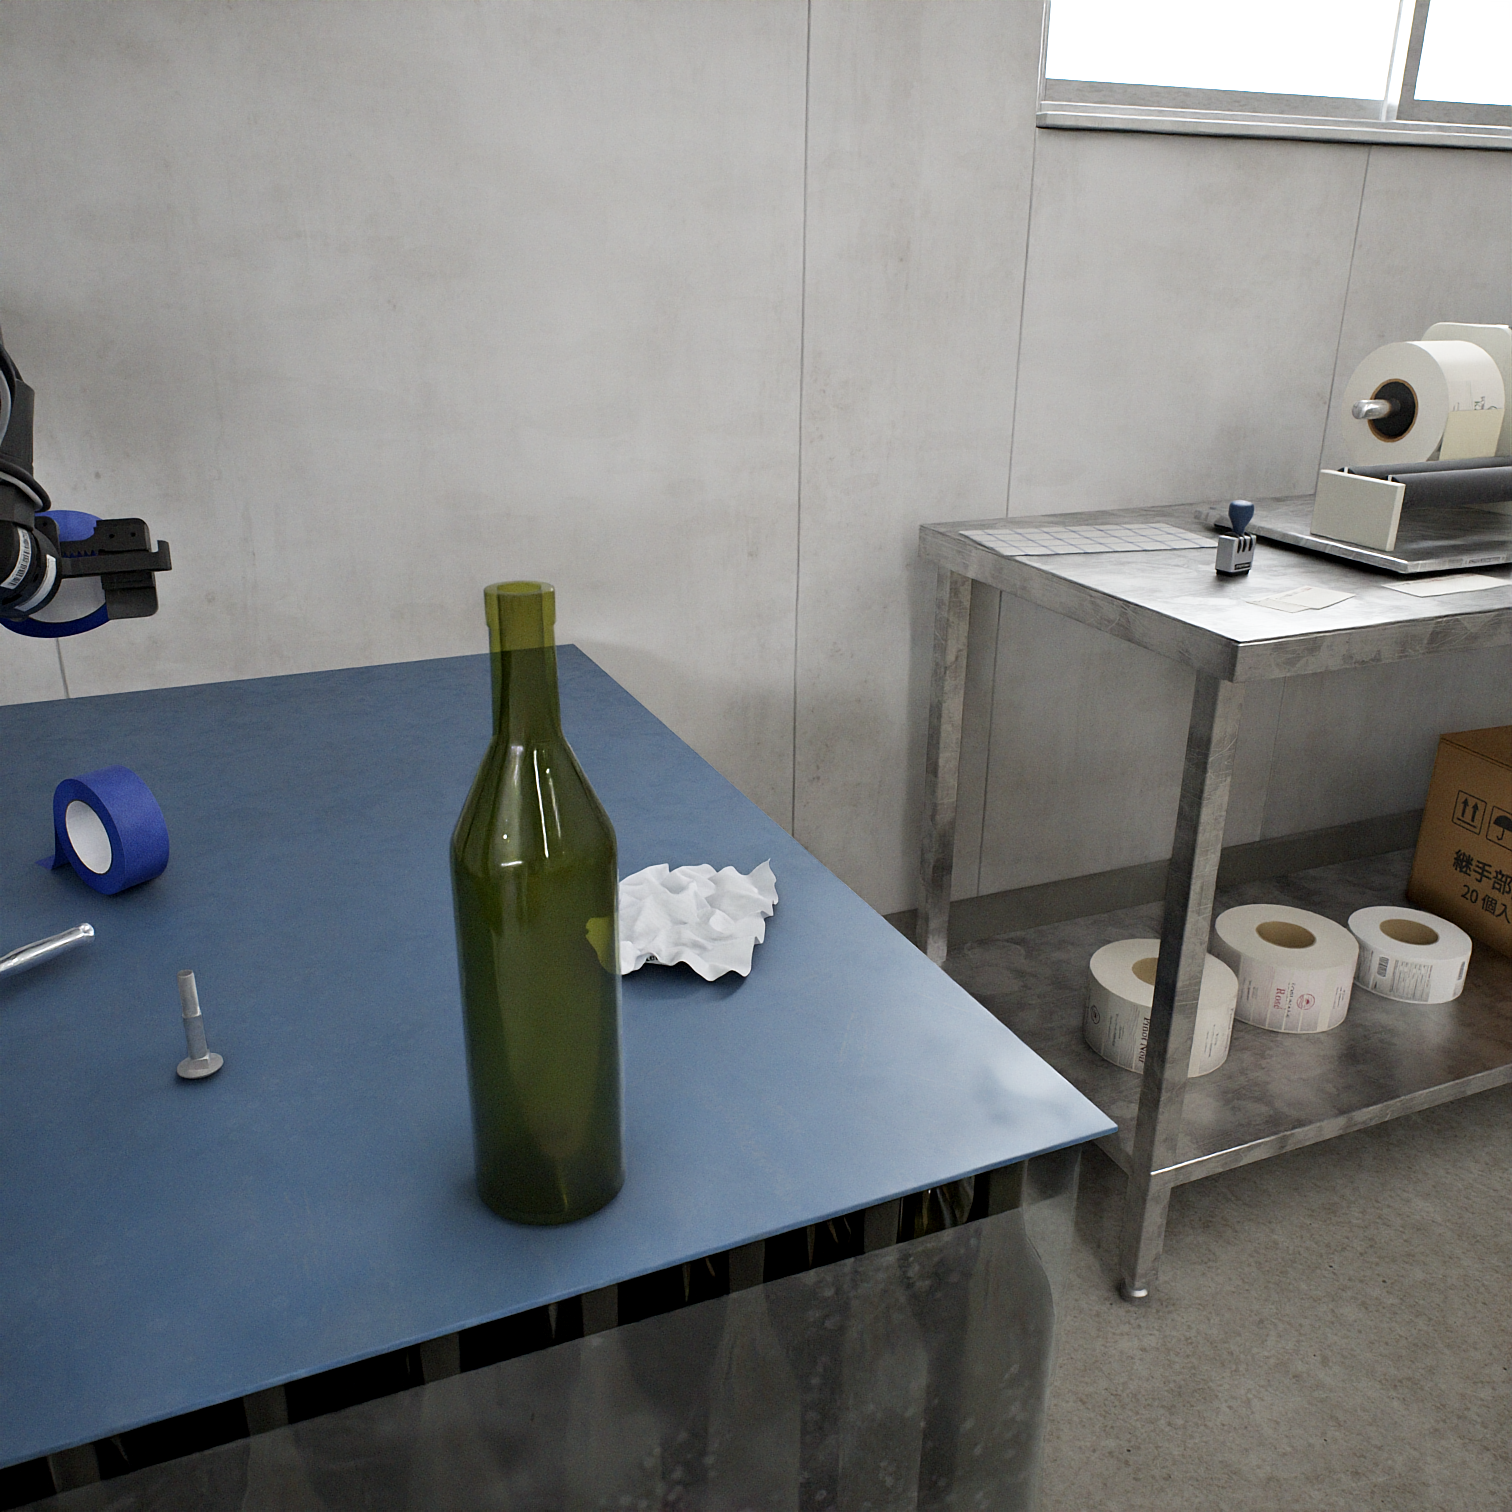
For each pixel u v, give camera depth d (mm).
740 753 1921
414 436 1597
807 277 1721
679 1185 673
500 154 1530
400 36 1451
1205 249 1941
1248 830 2384
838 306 1751
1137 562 1633
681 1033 803
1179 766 2266
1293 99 2021
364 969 872
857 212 1718
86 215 1394
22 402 693
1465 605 1444
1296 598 1460
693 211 1637
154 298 1444
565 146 1554
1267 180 1943
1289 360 2068
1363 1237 1776
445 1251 627
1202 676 1382
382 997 839
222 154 1423
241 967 873
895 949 902
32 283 1396
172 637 1567
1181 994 1495
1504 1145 1962
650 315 1659
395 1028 806
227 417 1511
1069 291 1877
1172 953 1487
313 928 924
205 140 1413
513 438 1644
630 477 1719
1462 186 2086
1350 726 2396
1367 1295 1677
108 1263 618
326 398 1545
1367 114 2082
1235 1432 1480
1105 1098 1718
